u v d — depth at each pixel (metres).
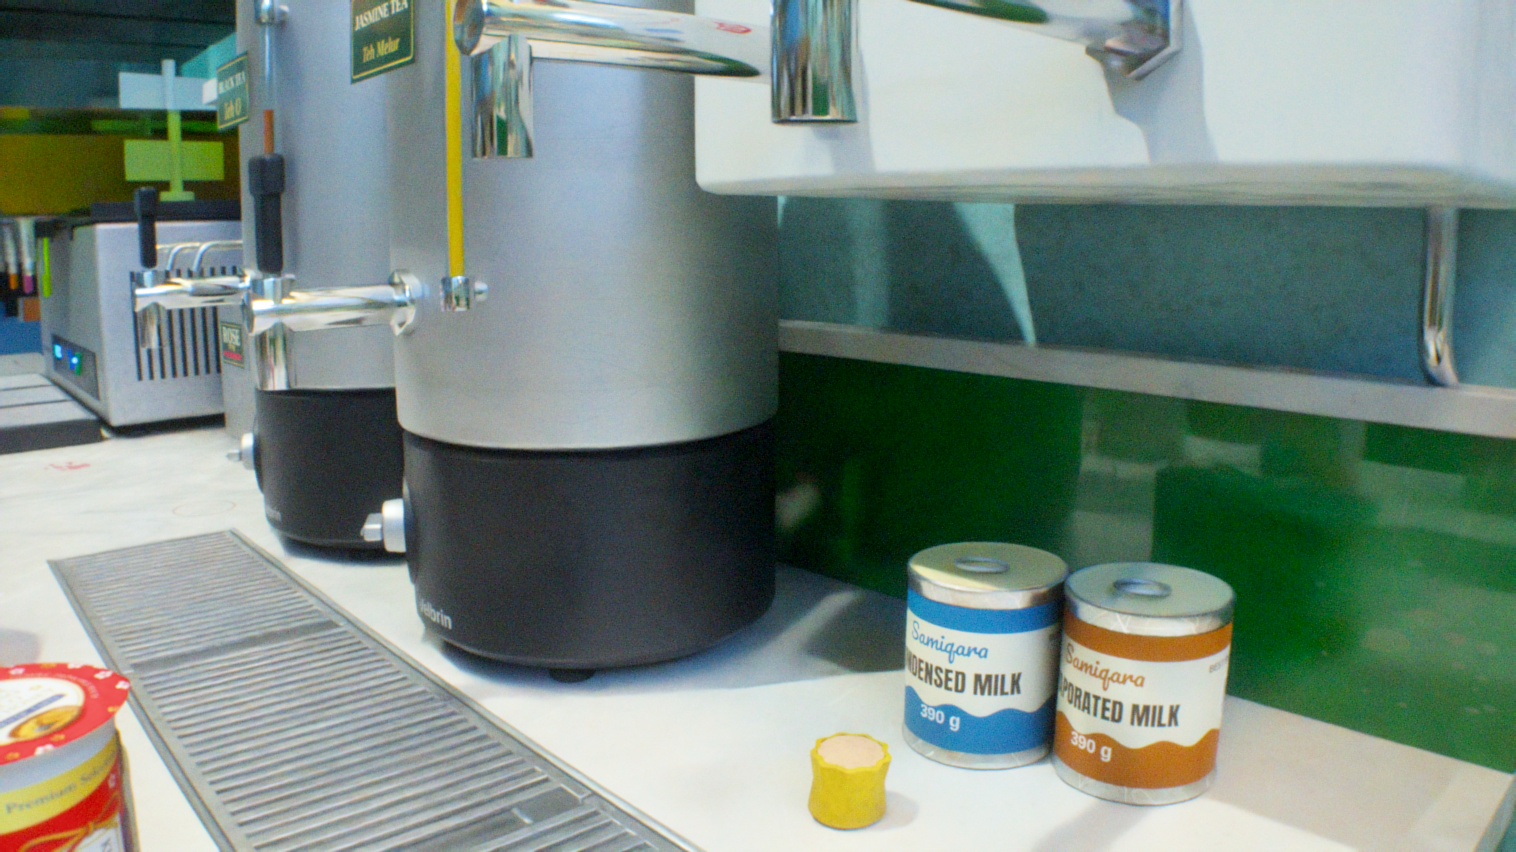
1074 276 0.584
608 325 0.505
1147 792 0.417
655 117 0.497
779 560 0.759
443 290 0.489
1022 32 0.323
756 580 0.585
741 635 0.621
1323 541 0.476
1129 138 0.302
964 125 0.344
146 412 1.211
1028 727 0.455
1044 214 0.593
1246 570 0.506
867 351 0.664
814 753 0.416
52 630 0.597
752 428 0.585
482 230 0.498
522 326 0.502
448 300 0.488
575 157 0.489
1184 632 0.405
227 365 1.196
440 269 0.513
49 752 0.236
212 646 0.590
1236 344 0.518
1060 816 0.414
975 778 0.448
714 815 0.422
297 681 0.548
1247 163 0.277
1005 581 0.455
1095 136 0.310
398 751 0.475
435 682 0.550
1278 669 0.497
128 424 1.206
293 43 0.679
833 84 0.202
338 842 0.392
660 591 0.536
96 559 0.741
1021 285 0.611
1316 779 0.429
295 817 0.409
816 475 0.723
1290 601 0.490
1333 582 0.474
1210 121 0.283
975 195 0.459
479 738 0.491
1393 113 0.246
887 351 0.652
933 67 0.350
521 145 0.294
